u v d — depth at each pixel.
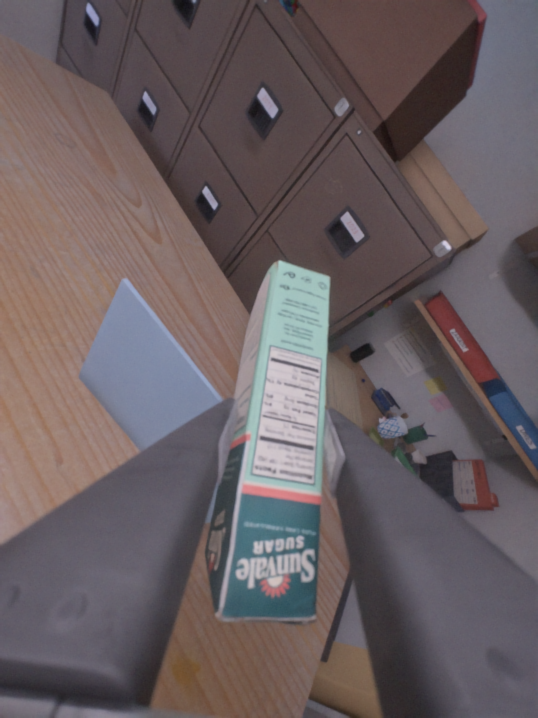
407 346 1.269
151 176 0.822
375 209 0.640
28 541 0.053
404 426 1.138
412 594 0.051
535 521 0.848
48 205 0.528
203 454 0.085
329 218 0.703
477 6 0.500
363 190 0.642
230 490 0.122
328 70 0.616
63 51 1.084
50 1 1.001
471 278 1.067
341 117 0.626
